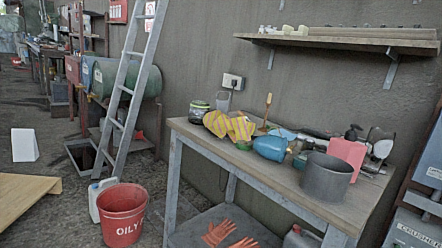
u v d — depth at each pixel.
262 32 1.142
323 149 0.958
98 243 1.322
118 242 1.294
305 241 1.020
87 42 3.769
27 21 5.751
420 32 0.663
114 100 1.807
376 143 0.714
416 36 0.670
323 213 0.545
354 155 0.652
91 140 2.521
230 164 0.794
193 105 1.002
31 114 3.141
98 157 1.857
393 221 0.810
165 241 1.249
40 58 3.989
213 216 1.431
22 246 1.233
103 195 1.364
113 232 1.259
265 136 0.759
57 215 1.478
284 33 1.030
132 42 1.768
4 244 1.229
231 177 1.530
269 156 0.738
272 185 0.647
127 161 2.289
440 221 0.810
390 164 0.907
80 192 1.729
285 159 0.798
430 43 0.639
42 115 3.167
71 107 3.066
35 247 1.239
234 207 1.550
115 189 1.438
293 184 0.632
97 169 1.883
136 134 2.357
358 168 0.679
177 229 1.290
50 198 1.619
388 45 0.710
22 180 1.581
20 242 1.254
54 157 2.155
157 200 1.767
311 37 0.883
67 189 1.740
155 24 1.479
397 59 0.876
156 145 2.301
